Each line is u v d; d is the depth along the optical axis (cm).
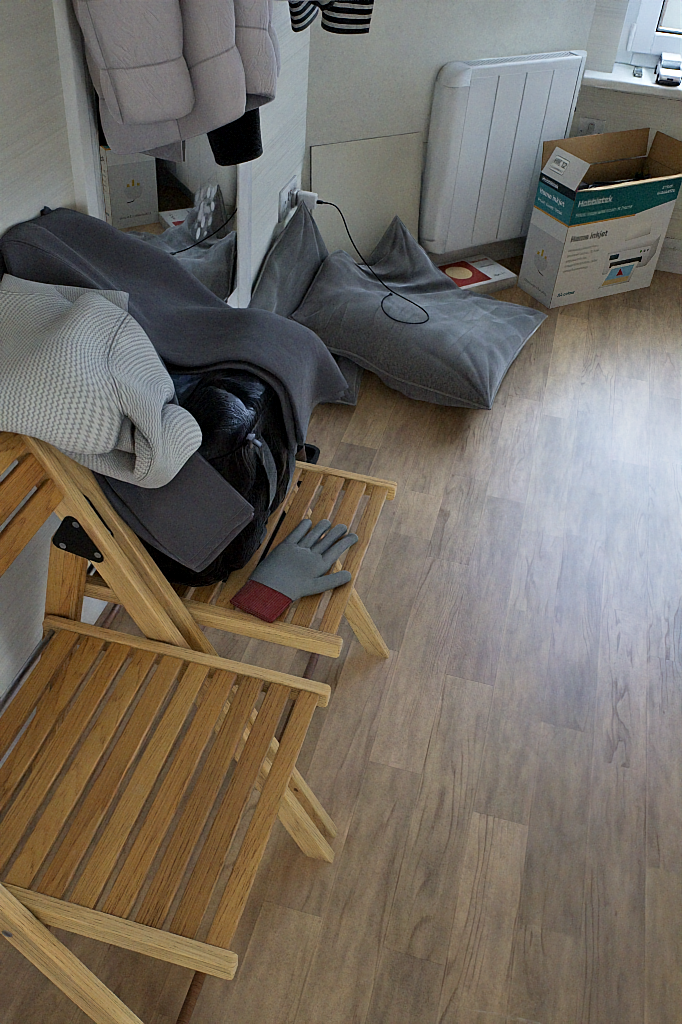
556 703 183.8
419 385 254.2
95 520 119.7
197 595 137.0
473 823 162.3
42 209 139.1
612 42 301.3
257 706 178.4
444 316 267.4
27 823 107.4
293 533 146.4
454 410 261.3
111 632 130.0
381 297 265.0
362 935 145.9
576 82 298.2
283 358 134.4
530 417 261.2
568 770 172.0
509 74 283.0
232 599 135.1
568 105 301.9
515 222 320.4
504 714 180.9
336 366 147.5
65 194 145.7
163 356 132.1
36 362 109.2
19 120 129.3
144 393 113.7
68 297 127.1
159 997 136.8
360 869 154.3
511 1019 137.8
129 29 123.2
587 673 190.3
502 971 143.1
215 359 131.6
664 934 149.3
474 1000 139.5
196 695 123.2
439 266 321.4
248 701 122.8
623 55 315.2
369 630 185.8
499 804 165.5
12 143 128.9
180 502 121.7
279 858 154.8
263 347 133.8
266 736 118.8
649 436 257.9
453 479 237.0
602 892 154.1
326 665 187.3
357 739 174.1
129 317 121.3
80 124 141.5
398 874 154.1
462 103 280.2
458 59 282.1
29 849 105.0
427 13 267.8
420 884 153.0
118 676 181.7
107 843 106.1
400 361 254.0
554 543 220.6
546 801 166.6
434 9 268.2
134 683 123.8
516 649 194.1
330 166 278.8
